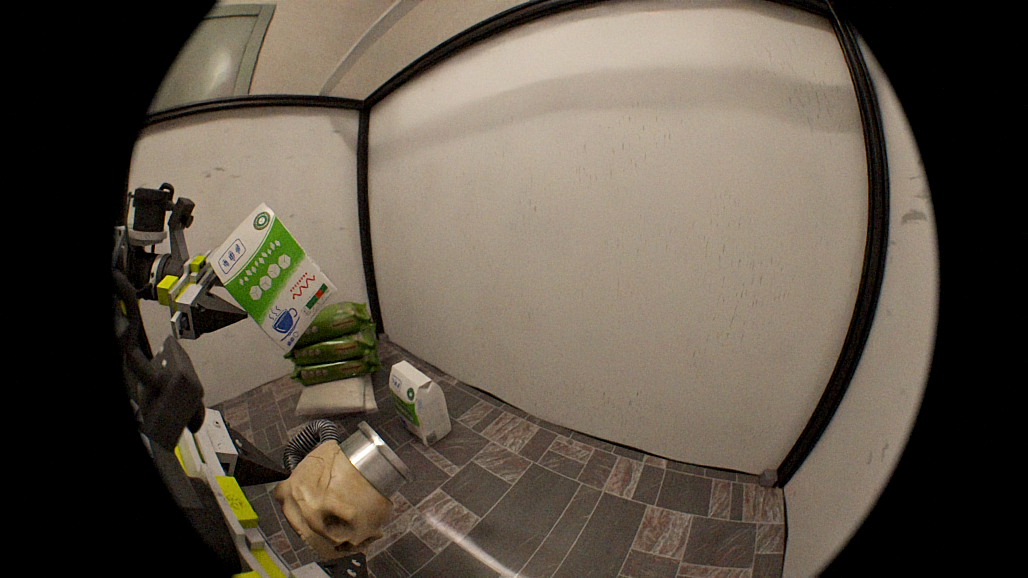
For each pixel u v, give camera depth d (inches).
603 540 10.45
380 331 34.90
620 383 17.28
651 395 16.18
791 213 9.14
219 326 5.74
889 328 4.03
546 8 12.15
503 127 17.60
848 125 5.03
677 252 13.58
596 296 16.86
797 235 9.19
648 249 14.49
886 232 4.37
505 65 16.12
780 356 10.73
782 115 7.85
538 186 17.18
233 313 6.40
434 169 22.45
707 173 11.50
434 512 12.37
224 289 16.43
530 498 14.00
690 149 11.69
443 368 28.61
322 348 20.03
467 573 8.45
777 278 10.31
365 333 24.26
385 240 29.85
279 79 18.62
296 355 18.63
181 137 7.57
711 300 12.84
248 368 18.98
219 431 2.87
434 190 22.98
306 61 20.80
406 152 24.24
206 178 12.33
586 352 18.14
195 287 4.95
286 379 22.72
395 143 25.12
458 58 18.17
